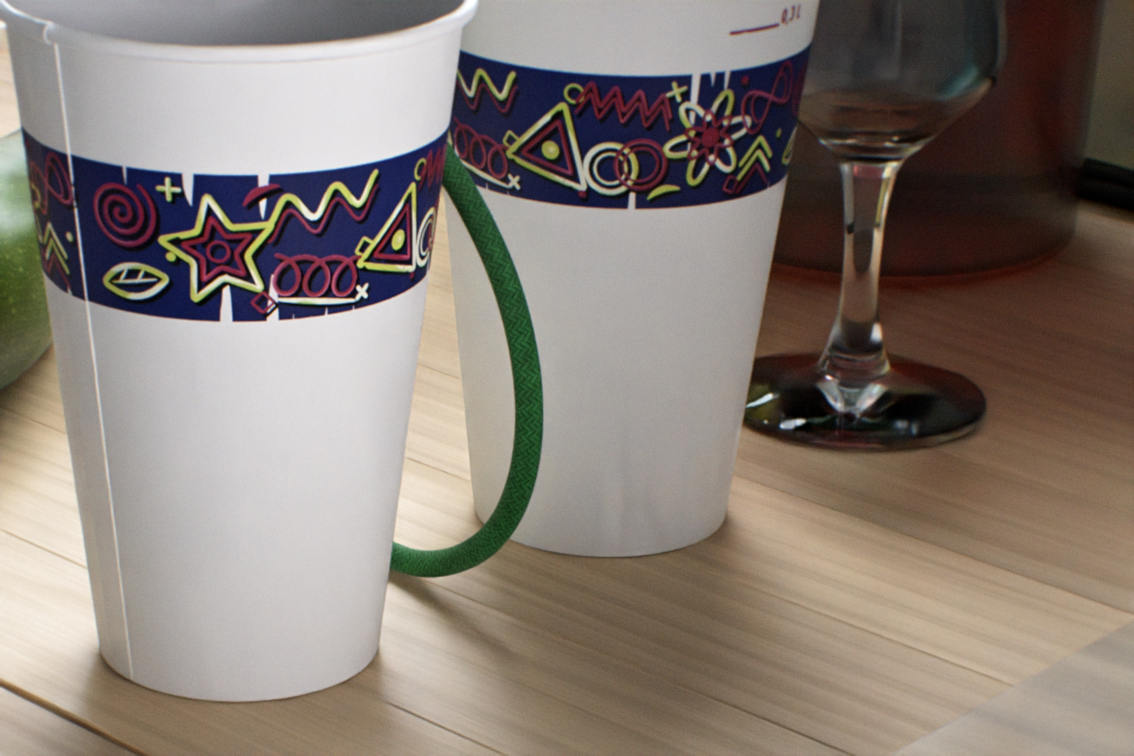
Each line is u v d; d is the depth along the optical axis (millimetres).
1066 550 620
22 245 651
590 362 591
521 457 561
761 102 575
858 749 538
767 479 651
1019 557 616
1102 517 636
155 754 531
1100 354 727
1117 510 640
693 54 562
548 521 610
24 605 585
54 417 675
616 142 568
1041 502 643
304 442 527
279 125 497
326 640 550
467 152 585
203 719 543
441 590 596
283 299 512
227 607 540
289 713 546
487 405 608
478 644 574
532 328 553
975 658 573
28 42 506
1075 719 516
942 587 602
